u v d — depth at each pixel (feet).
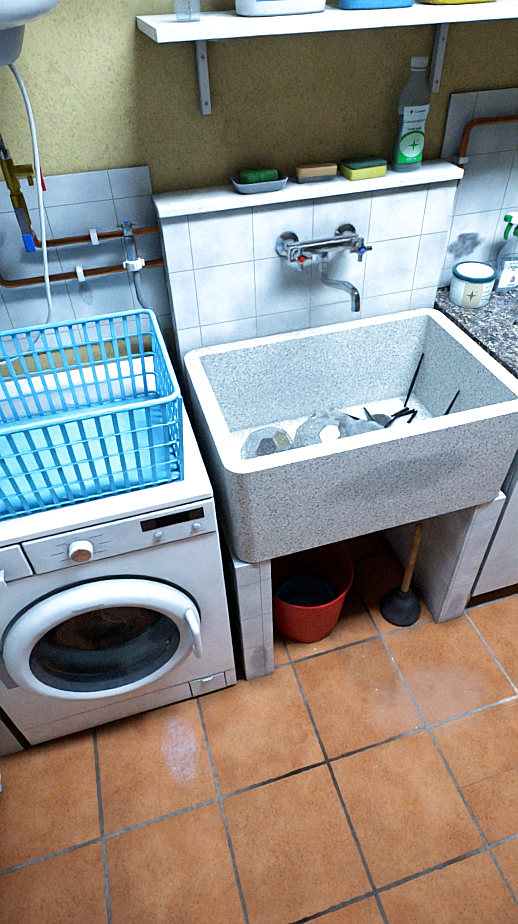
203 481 3.794
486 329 4.965
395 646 5.901
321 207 4.389
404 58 4.183
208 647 4.990
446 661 5.765
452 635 5.977
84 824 4.777
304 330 5.037
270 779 5.000
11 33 2.683
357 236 4.440
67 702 4.897
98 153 4.003
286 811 4.808
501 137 4.760
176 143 4.106
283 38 3.882
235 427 5.369
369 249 4.363
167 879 4.479
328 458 3.844
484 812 4.763
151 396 4.506
